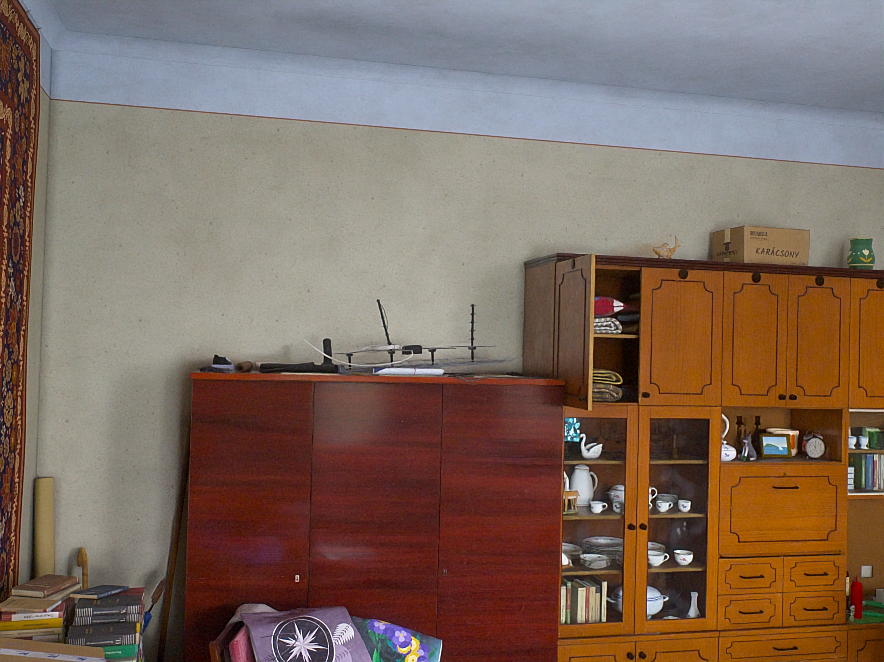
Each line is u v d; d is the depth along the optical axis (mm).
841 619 4337
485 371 4410
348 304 4260
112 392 4008
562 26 3718
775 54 3992
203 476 3513
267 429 3560
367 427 3668
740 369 4234
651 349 4126
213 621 3509
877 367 4408
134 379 4030
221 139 4137
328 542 3624
